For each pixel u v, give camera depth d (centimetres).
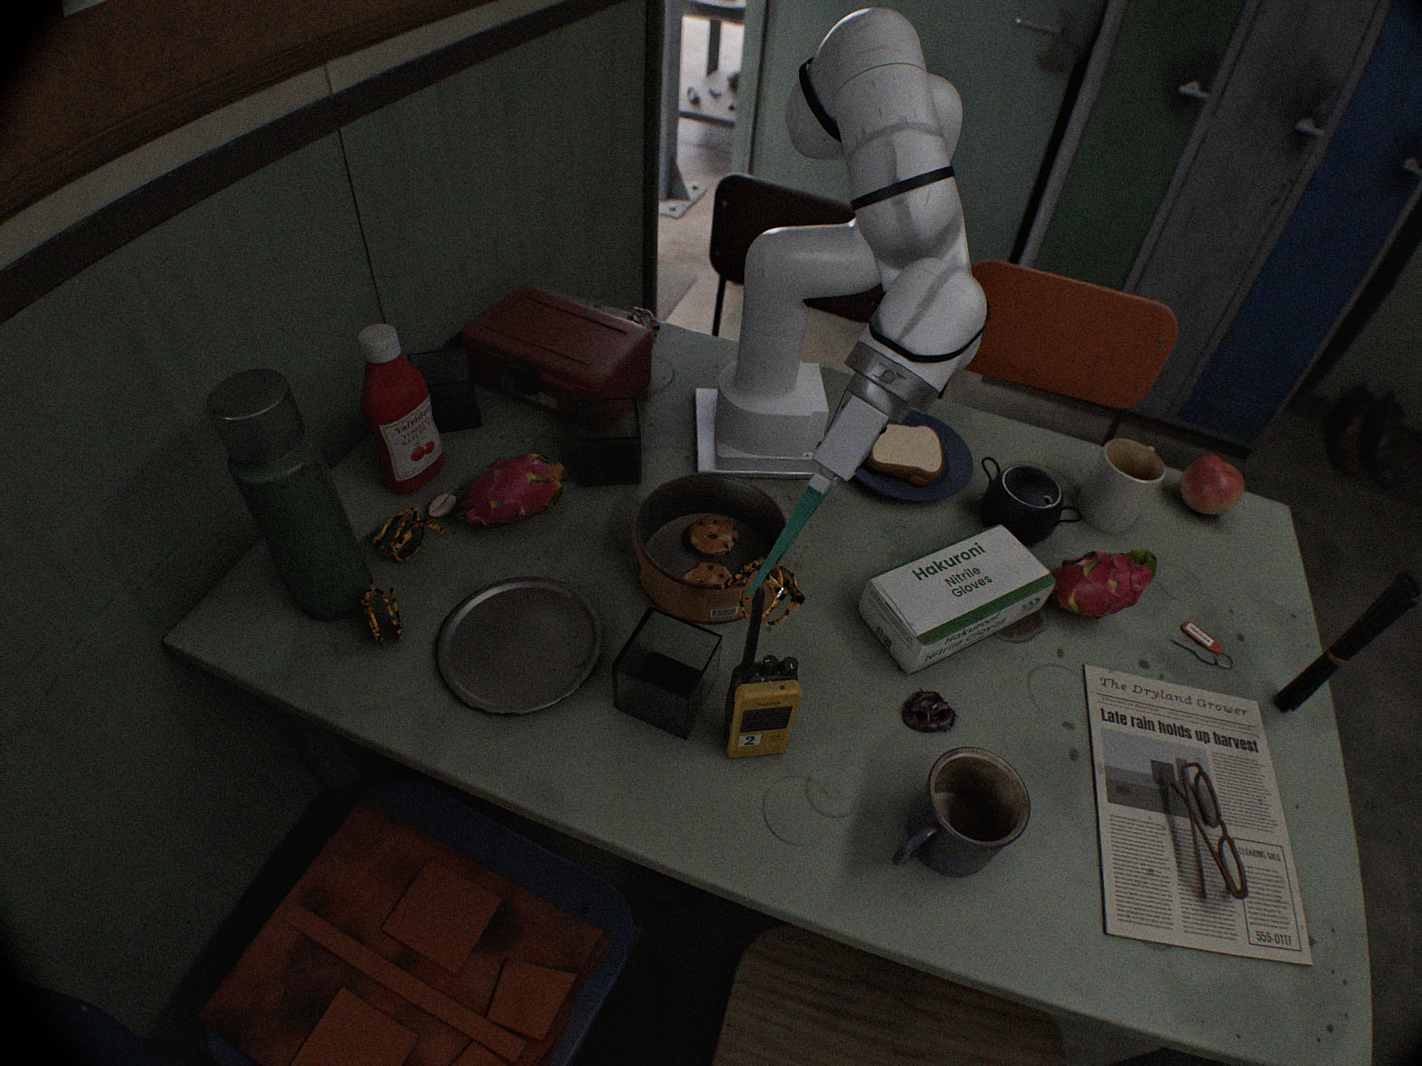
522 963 80.1
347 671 73.6
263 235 73.1
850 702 76.9
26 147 46.2
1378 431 238.4
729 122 345.6
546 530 88.8
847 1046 79.7
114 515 65.7
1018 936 62.4
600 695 74.7
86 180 53.2
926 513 96.9
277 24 64.2
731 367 99.8
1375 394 243.6
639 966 122.7
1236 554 97.3
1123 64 173.0
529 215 121.1
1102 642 85.2
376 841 87.8
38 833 63.9
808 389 98.1
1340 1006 58.7
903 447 100.4
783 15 206.4
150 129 55.6
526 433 100.1
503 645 76.8
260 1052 70.9
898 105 55.3
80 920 70.7
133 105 53.8
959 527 95.7
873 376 56.5
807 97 63.4
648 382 108.8
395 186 89.5
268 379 61.7
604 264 153.9
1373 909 136.6
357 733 69.4
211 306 69.8
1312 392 252.4
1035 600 83.5
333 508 69.9
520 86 106.9
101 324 59.0
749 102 231.0
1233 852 64.4
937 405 113.0
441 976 78.7
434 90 90.0
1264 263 191.8
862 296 144.4
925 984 84.8
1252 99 167.4
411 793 94.5
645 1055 113.5
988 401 241.4
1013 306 131.9
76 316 56.4
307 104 72.5
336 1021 73.6
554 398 100.4
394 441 84.5
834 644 81.6
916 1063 78.9
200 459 74.1
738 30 533.0
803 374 100.3
